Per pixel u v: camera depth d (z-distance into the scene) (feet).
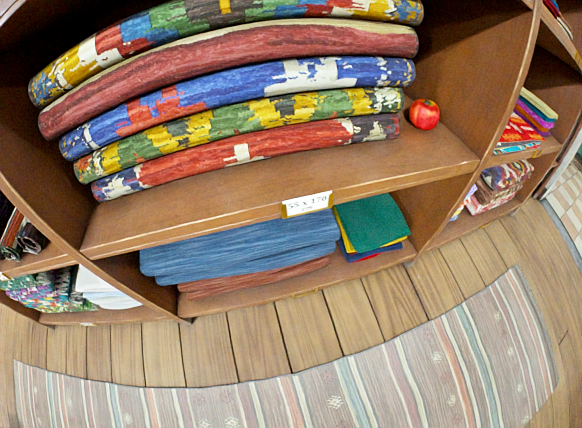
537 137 1.162
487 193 1.955
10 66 0.330
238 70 0.779
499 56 0.664
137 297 1.422
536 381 1.012
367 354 1.874
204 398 1.677
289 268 1.975
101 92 0.606
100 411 1.380
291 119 0.994
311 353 1.960
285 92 0.893
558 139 1.373
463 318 1.895
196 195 1.066
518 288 1.903
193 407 1.605
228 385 1.774
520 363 1.294
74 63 0.473
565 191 2.792
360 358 1.859
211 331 2.147
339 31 0.680
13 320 1.881
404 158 1.133
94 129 0.732
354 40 0.711
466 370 1.519
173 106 0.790
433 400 1.421
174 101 0.777
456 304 2.028
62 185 0.838
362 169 1.093
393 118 1.114
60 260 0.913
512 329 1.610
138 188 1.063
